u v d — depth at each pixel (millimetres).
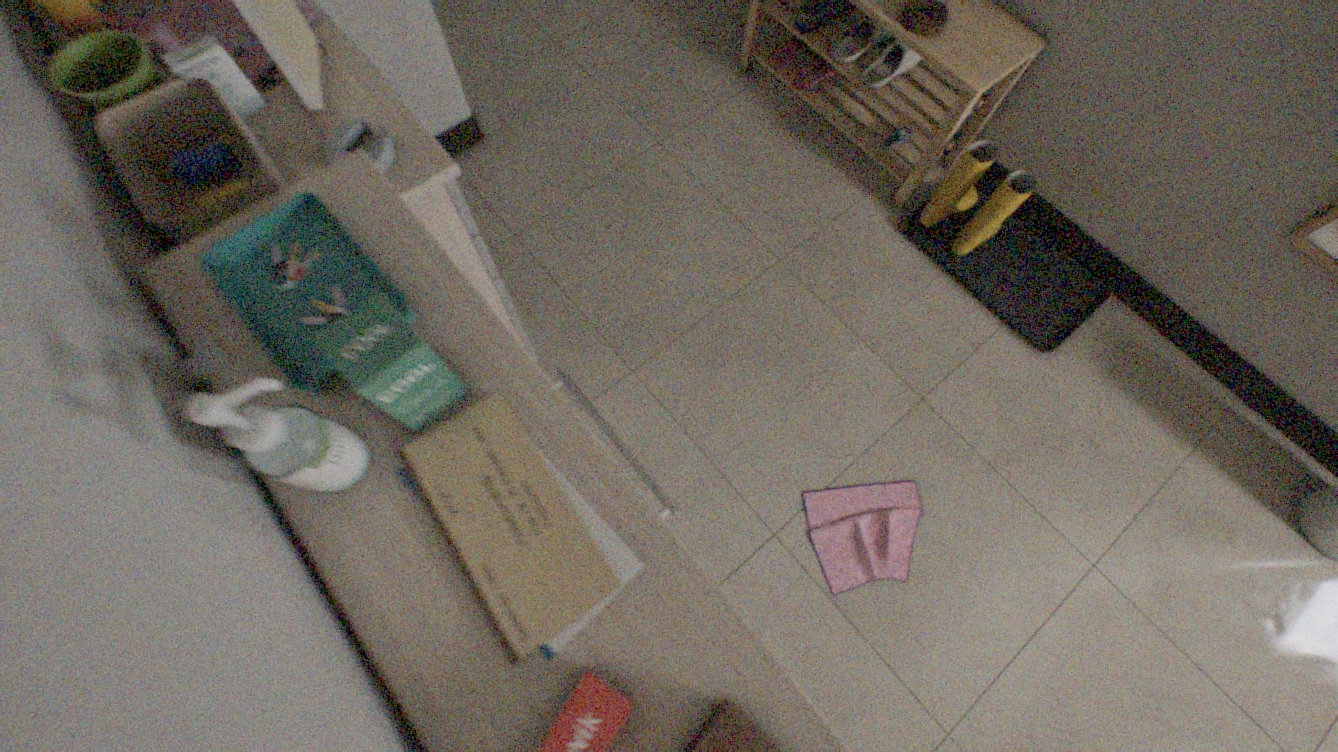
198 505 413
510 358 553
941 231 1788
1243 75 1214
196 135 788
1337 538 1422
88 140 749
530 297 1667
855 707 1318
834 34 1721
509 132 1879
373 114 845
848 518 1459
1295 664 1379
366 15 1353
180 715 281
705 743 429
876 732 1301
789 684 461
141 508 358
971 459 1535
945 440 1551
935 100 1657
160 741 262
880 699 1325
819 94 1861
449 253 959
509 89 1945
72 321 431
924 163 1638
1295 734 1326
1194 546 1471
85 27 821
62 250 491
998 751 1295
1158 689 1350
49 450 323
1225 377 1615
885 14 1470
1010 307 1699
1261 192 1310
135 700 265
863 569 1422
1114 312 1709
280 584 437
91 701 247
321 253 583
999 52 1434
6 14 808
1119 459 1547
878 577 1411
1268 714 1339
